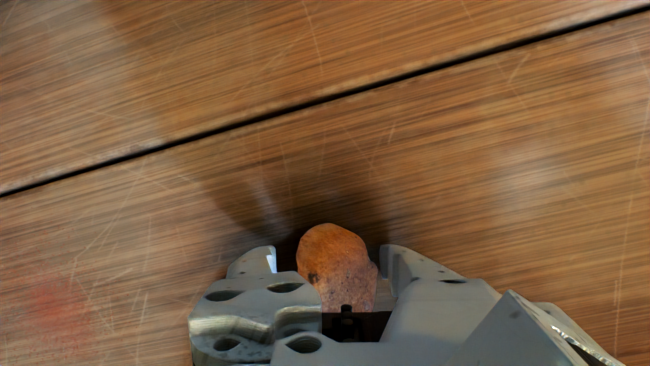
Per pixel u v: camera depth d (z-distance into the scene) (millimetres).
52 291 176
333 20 144
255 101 152
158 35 155
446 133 143
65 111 165
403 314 60
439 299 64
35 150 169
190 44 153
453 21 138
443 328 56
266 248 136
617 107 133
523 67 136
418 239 148
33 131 168
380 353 51
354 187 150
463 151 142
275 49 149
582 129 136
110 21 157
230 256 161
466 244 146
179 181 160
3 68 167
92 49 160
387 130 146
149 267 167
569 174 138
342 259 129
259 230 158
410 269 114
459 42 139
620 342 141
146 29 155
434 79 141
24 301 179
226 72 152
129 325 171
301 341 55
